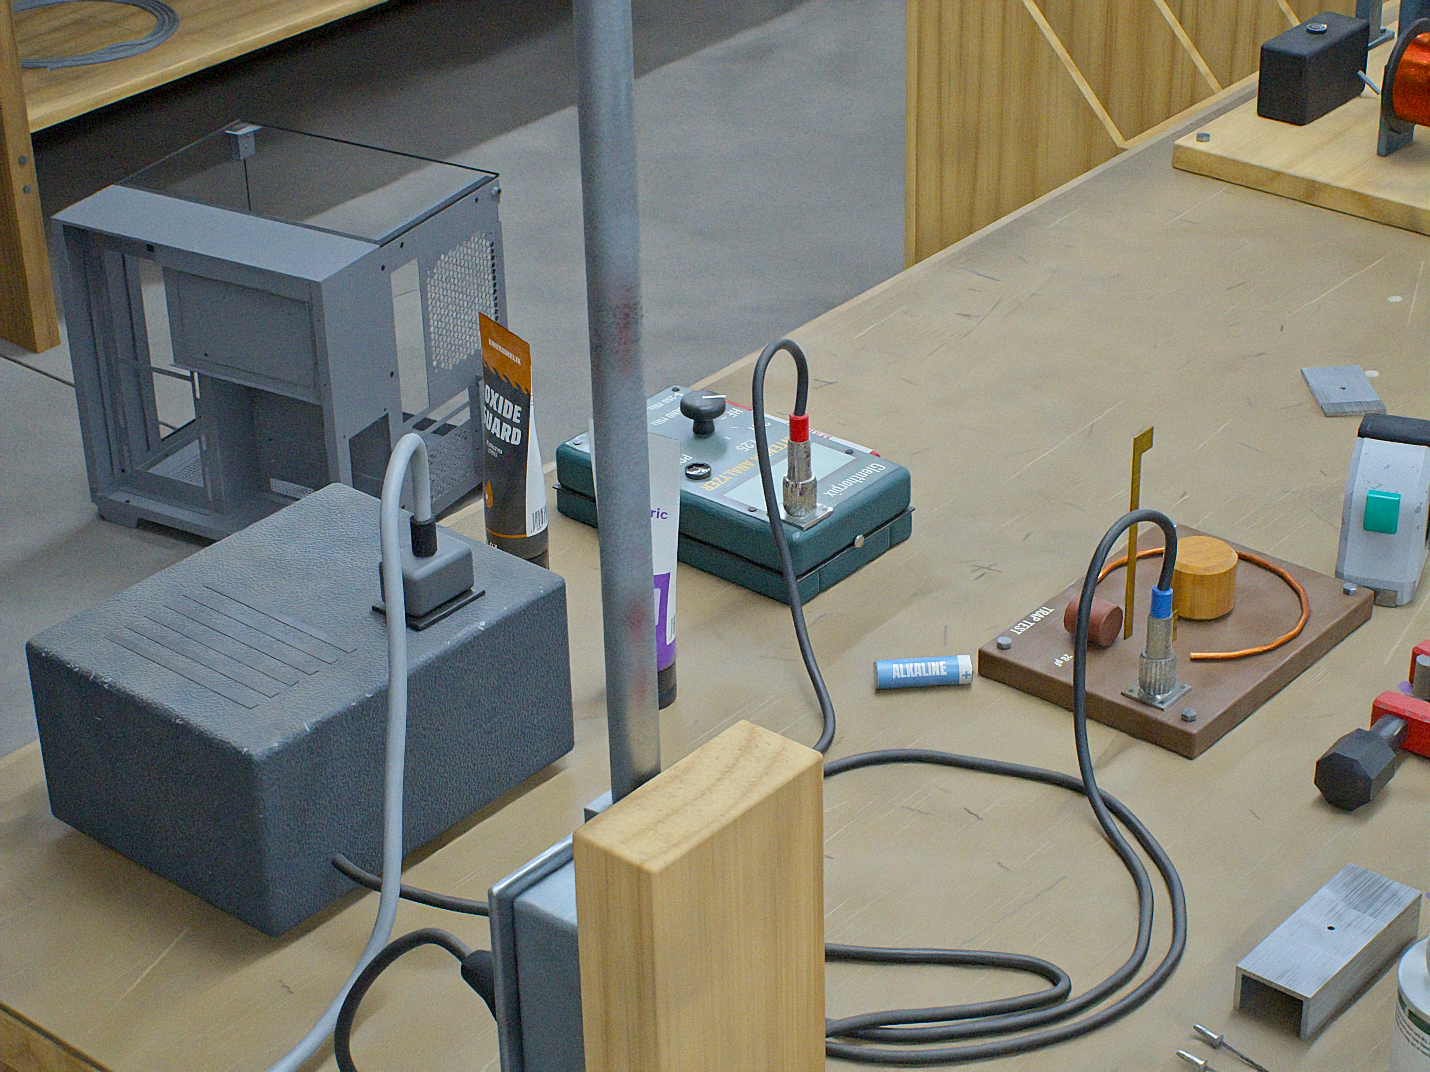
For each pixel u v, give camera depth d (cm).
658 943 99.1
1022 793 143.6
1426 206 199.4
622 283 93.6
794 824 103.4
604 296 93.8
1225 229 201.9
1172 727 145.7
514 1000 108.7
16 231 381.9
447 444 360.1
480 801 141.8
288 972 132.7
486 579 141.5
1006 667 151.5
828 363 185.3
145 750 134.3
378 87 472.7
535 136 452.9
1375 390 180.3
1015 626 154.0
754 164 441.1
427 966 132.8
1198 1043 126.9
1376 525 156.3
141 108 467.1
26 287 385.5
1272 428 176.2
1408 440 157.3
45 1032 129.6
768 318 394.3
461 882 138.3
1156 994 129.9
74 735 137.9
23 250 382.8
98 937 135.3
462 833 141.8
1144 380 182.2
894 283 195.4
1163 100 338.4
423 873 139.0
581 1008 106.1
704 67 477.2
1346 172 204.9
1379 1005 128.9
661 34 491.2
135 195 336.6
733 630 157.5
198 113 464.6
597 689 152.7
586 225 93.0
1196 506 168.1
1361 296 192.0
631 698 101.0
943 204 339.9
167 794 134.5
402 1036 128.6
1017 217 204.4
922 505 169.0
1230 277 195.1
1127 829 140.8
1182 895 135.2
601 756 147.3
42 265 385.9
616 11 89.3
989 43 326.5
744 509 159.8
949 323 189.9
